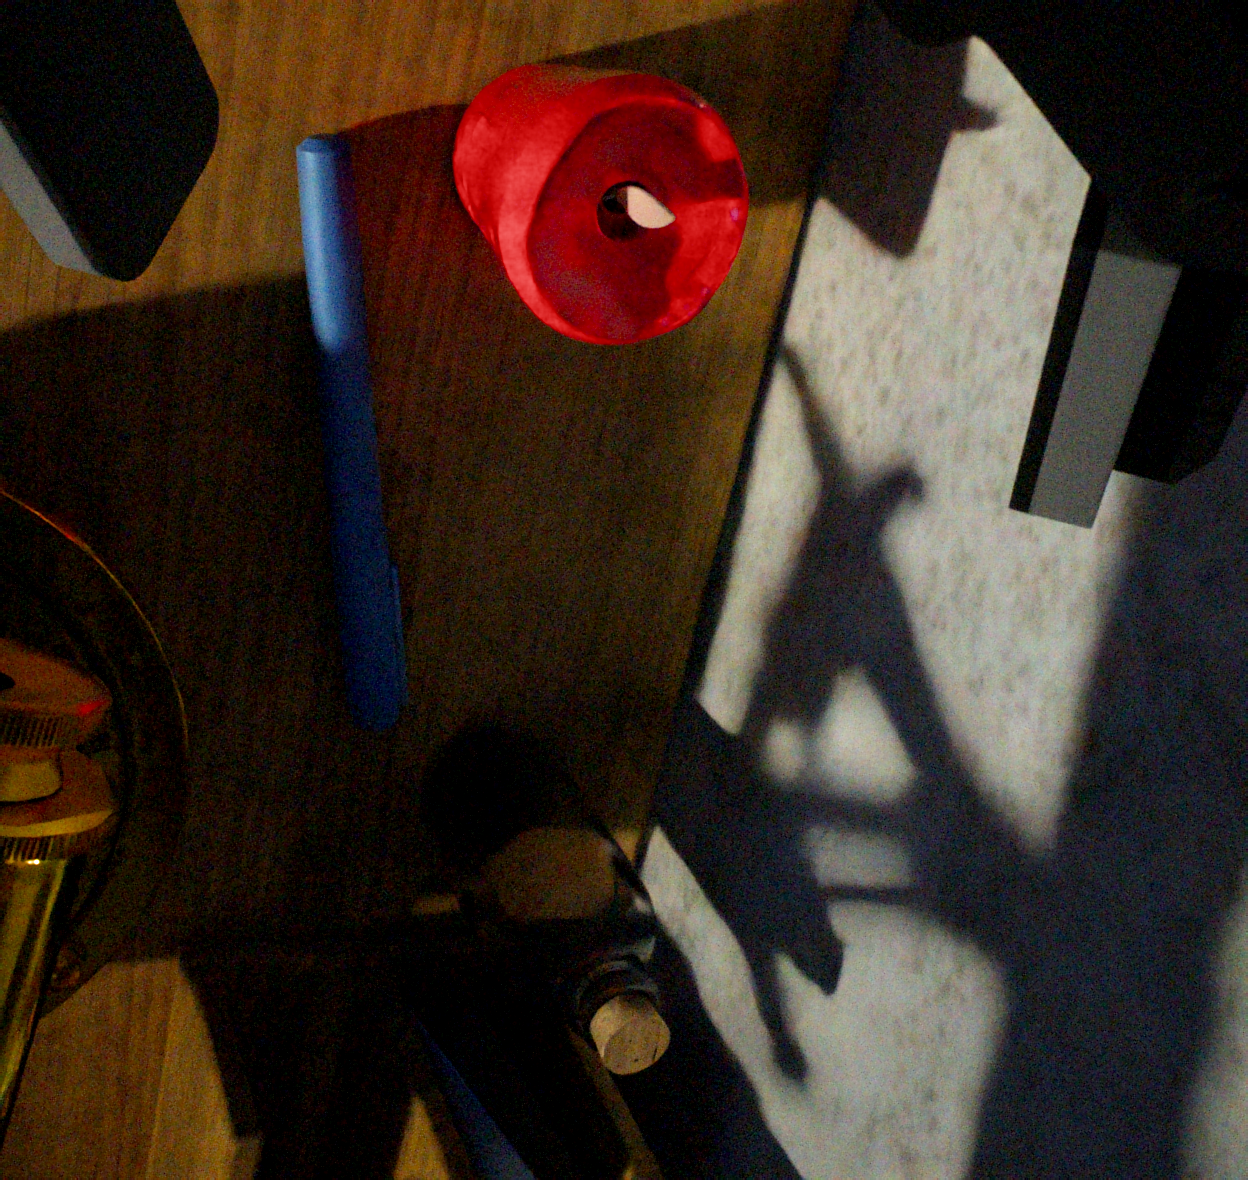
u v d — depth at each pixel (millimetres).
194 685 378
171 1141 404
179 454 353
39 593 317
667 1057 439
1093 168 90
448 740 411
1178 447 120
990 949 318
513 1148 394
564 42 347
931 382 344
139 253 150
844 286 376
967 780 327
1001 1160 312
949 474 337
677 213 316
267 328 348
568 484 393
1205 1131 266
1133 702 286
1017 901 312
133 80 142
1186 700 275
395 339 361
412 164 345
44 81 130
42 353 333
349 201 332
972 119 334
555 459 389
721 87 365
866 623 362
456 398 372
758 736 402
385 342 360
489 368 372
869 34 370
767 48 365
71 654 325
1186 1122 270
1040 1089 303
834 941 368
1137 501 287
